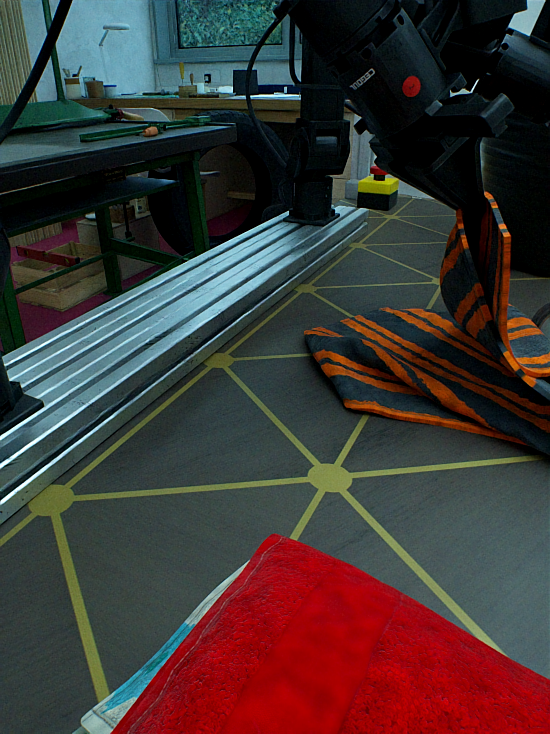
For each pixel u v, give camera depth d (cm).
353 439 38.7
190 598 27.0
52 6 333.6
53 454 34.8
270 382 45.8
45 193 143.5
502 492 33.6
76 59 362.1
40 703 22.1
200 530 31.1
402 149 34.3
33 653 24.2
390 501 33.1
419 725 15.7
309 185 74.9
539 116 43.2
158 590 27.4
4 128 36.8
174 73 428.7
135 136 169.6
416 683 17.1
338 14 28.1
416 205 106.5
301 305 60.8
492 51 40.0
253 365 48.5
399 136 34.2
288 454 37.2
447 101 32.5
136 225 275.0
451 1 30.9
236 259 63.3
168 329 46.7
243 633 19.0
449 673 17.7
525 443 36.9
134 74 415.9
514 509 32.3
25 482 32.4
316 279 68.3
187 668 18.4
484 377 44.8
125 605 26.6
